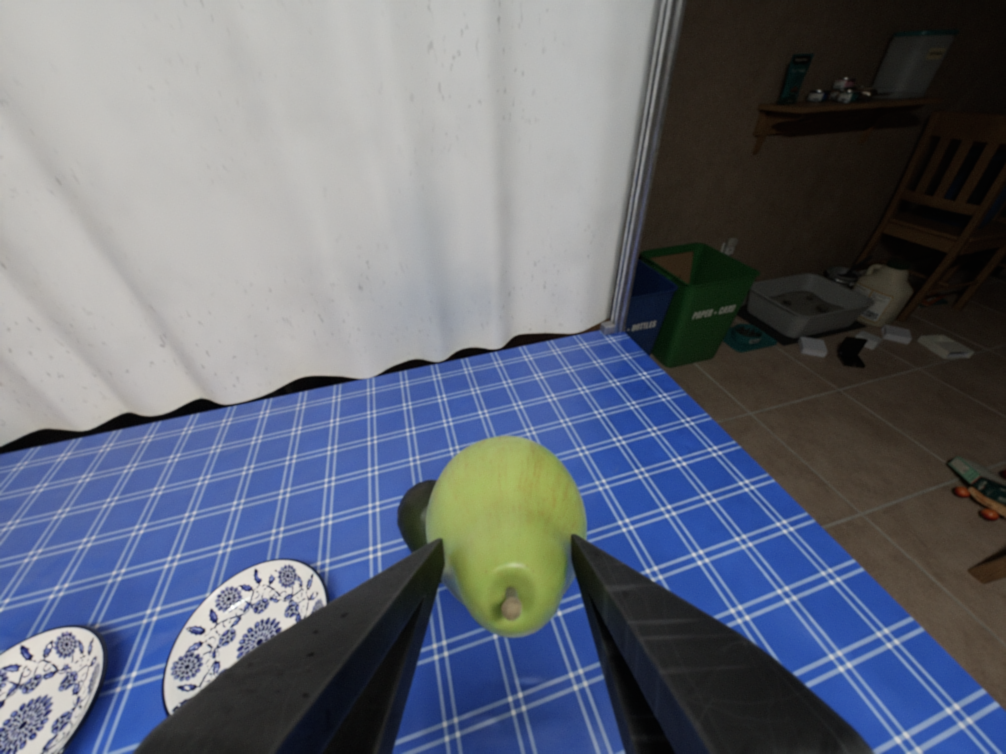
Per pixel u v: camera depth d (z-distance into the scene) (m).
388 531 0.403
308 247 0.477
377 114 0.424
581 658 0.308
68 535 0.413
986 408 1.514
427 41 0.403
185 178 0.417
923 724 0.266
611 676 0.084
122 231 0.412
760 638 0.313
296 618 0.331
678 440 0.481
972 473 1.206
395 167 0.455
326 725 0.058
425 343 0.617
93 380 0.527
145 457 0.498
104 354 0.490
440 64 0.420
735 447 0.469
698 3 1.281
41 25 0.311
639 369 0.596
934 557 1.078
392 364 0.630
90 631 0.313
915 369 1.722
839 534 1.145
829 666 0.295
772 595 0.337
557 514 0.126
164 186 0.407
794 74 1.434
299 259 0.492
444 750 0.269
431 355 0.629
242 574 0.347
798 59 1.412
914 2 1.460
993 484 1.152
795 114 1.458
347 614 0.078
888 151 1.858
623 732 0.078
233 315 0.509
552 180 0.531
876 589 0.337
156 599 0.357
